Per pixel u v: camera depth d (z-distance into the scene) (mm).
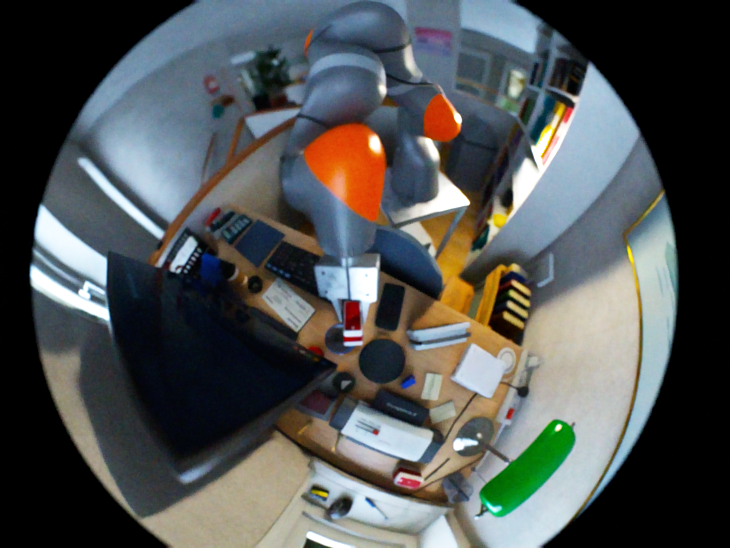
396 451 365
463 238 1480
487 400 432
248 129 1598
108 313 89
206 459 62
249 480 205
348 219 247
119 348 75
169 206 1788
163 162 1315
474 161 1318
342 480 336
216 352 213
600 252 231
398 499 287
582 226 338
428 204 736
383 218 1629
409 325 562
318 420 474
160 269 346
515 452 259
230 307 445
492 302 705
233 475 191
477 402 436
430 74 1249
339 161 196
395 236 604
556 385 280
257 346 314
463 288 1087
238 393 161
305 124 218
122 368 63
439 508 241
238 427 114
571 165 252
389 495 299
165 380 101
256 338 348
